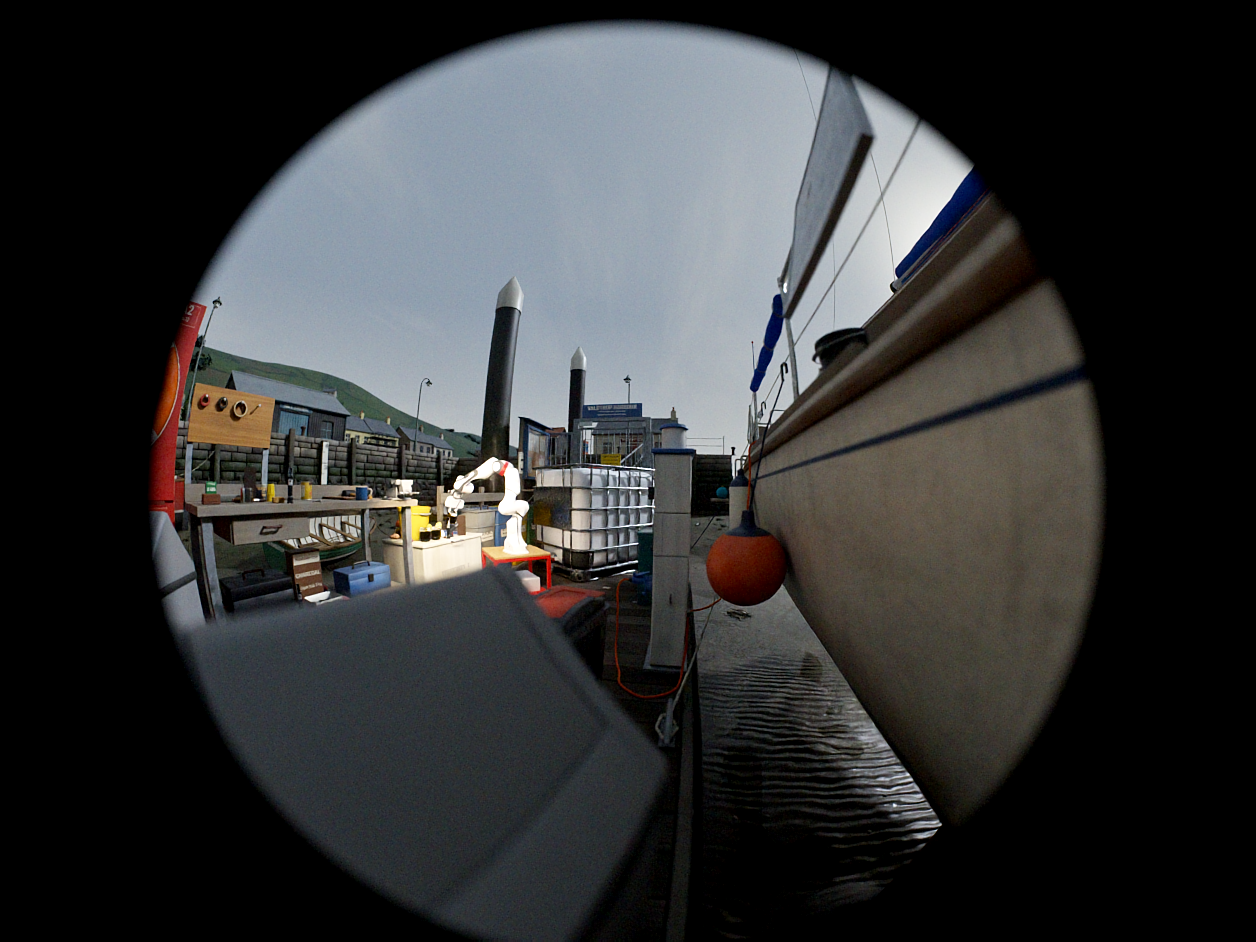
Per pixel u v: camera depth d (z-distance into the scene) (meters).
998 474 0.194
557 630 0.298
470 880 0.078
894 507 0.413
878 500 0.462
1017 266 0.094
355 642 0.143
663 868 0.442
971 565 0.240
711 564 1.253
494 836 0.111
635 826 0.173
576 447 5.307
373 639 0.154
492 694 0.195
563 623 1.020
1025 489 0.157
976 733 0.181
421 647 0.179
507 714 0.191
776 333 1.315
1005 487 0.185
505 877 0.090
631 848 0.162
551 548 3.511
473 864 0.087
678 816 0.624
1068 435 0.097
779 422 1.126
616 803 0.183
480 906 0.065
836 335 0.727
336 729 0.097
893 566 0.424
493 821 0.119
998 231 0.102
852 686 0.764
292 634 0.110
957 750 0.212
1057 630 0.100
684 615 1.492
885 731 0.528
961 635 0.249
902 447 0.377
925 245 1.125
